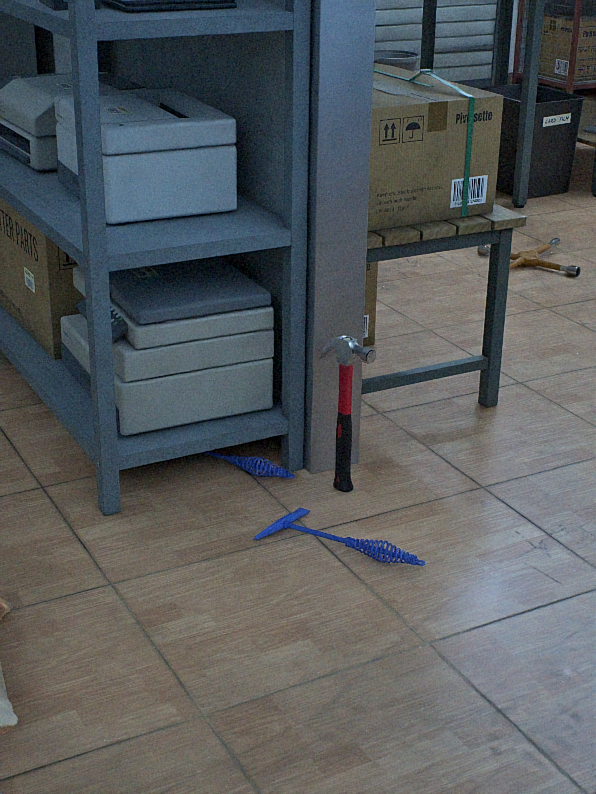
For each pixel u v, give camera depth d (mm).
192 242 2259
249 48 2454
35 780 1699
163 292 2425
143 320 2333
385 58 5744
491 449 2659
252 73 2463
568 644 2007
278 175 2442
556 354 3169
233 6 2202
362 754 1756
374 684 1904
